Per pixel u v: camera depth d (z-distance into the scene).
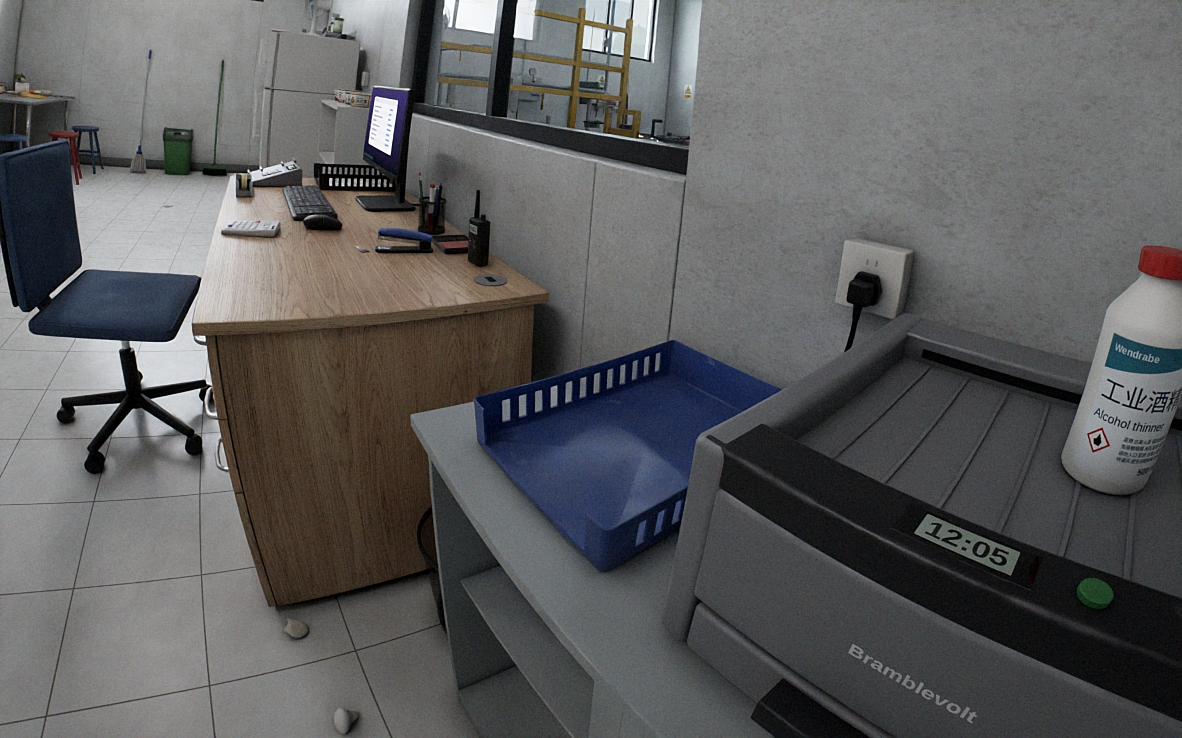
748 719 0.204
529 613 0.529
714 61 0.857
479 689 0.556
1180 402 0.260
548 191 1.223
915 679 0.150
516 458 0.504
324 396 0.753
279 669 0.499
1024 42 0.493
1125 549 0.163
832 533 0.211
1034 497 0.229
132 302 1.014
